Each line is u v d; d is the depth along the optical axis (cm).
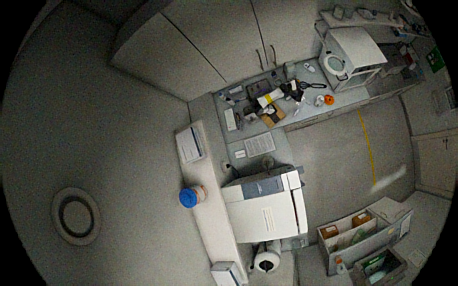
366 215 127.0
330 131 184.2
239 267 57.8
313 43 94.3
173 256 45.1
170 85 73.6
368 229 107.2
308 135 197.1
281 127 128.3
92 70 32.5
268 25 46.2
